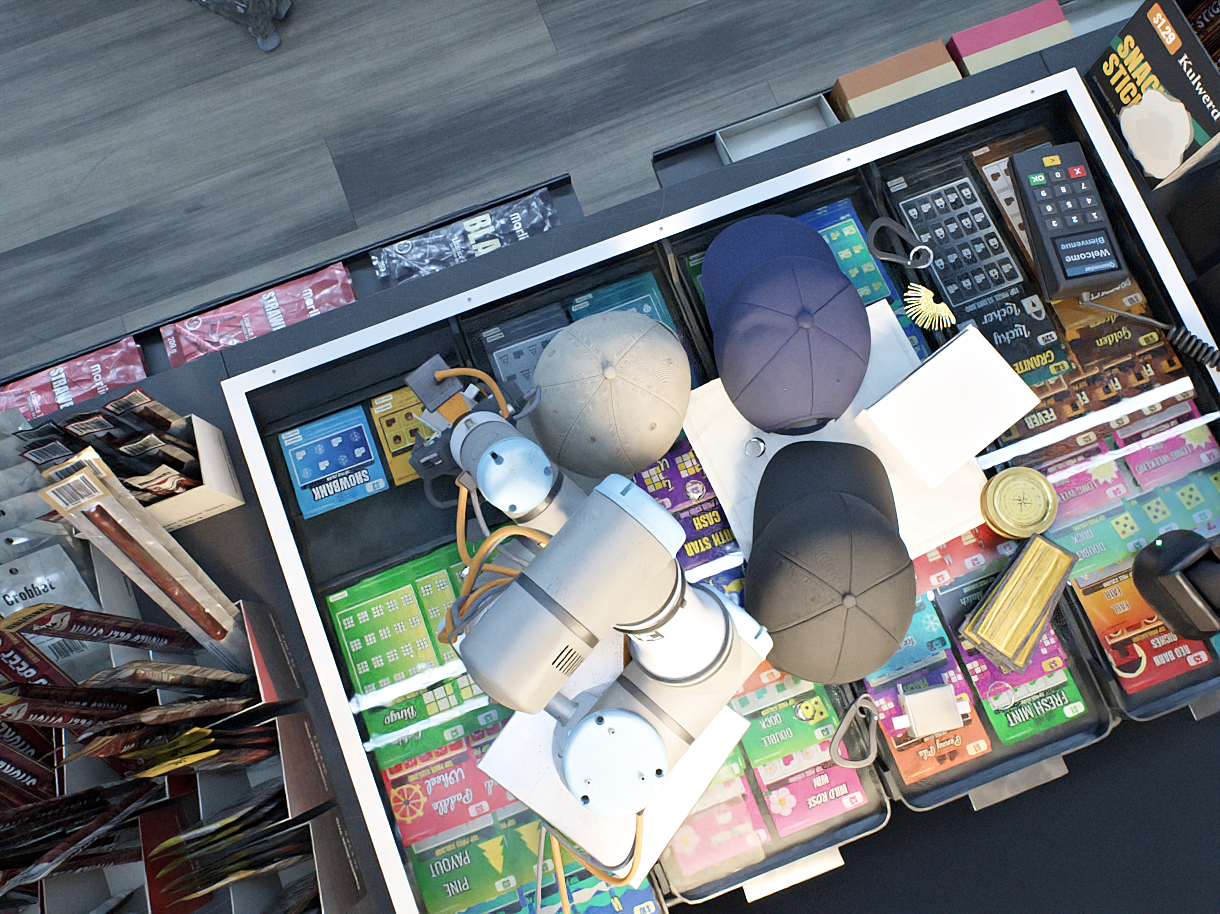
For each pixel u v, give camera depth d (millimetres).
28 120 2317
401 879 1076
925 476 1087
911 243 1185
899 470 1131
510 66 2327
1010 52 1395
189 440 1158
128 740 856
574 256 1192
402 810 1125
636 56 2328
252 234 2264
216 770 1002
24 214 2278
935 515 1136
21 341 2228
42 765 1017
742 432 1154
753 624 917
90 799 995
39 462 1034
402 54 2335
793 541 1016
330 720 1155
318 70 2330
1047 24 1401
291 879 1125
